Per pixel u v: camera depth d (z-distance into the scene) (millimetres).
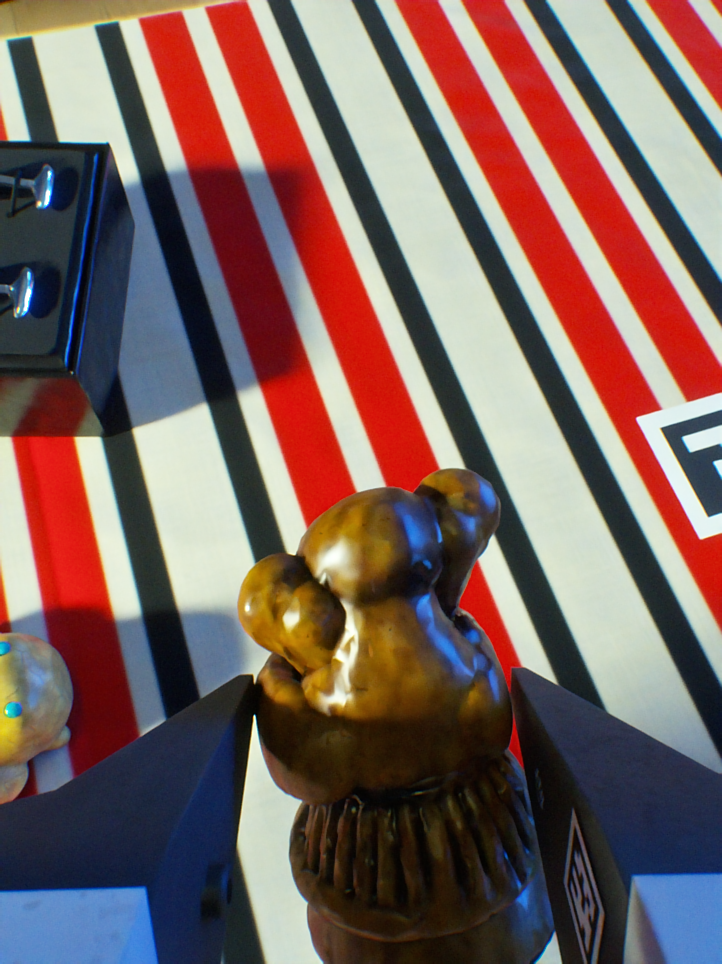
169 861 79
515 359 261
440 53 319
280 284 269
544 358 262
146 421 246
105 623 219
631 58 323
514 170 295
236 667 216
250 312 264
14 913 70
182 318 262
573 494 242
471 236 282
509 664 220
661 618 228
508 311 269
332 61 314
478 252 279
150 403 248
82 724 208
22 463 238
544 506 240
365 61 315
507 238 282
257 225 279
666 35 330
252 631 116
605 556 235
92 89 302
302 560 121
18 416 229
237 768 117
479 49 321
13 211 227
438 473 128
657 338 268
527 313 269
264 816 202
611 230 286
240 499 236
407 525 117
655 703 218
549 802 106
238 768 118
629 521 240
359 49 318
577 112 309
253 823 201
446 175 293
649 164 300
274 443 245
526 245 281
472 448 247
